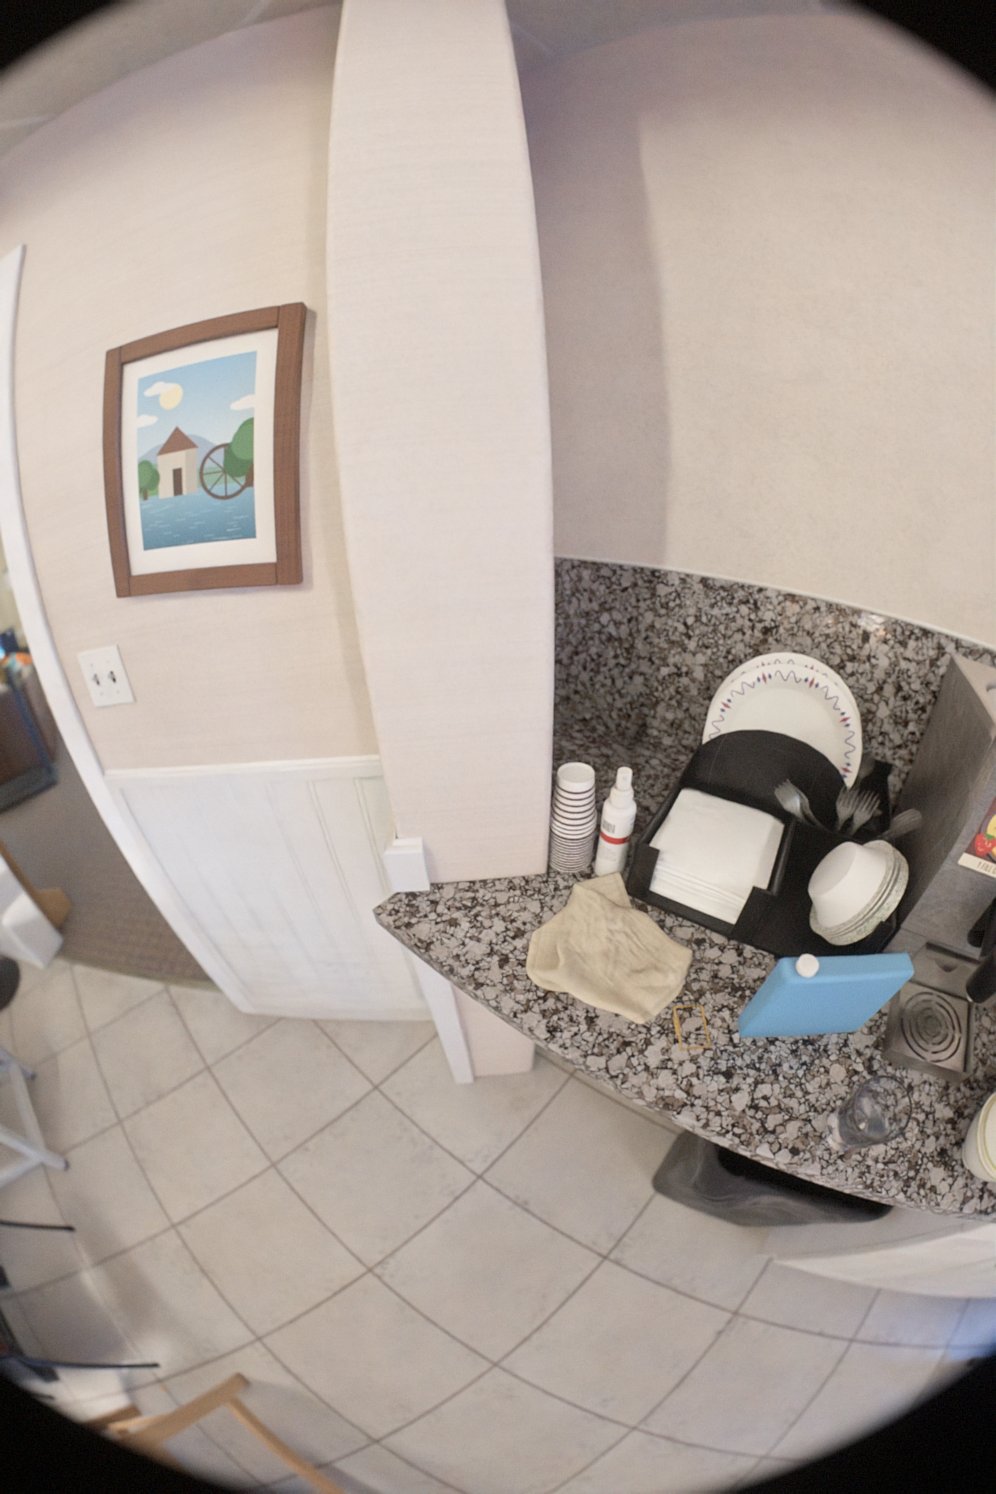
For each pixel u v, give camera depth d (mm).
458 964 500
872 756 602
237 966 1075
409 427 358
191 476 516
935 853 329
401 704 490
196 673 674
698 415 600
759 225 342
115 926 1453
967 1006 280
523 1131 899
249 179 285
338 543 602
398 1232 632
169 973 1300
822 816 538
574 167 430
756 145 229
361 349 316
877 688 564
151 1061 970
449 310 304
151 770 754
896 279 260
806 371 448
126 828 805
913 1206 126
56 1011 1019
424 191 231
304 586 627
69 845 1878
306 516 579
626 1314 384
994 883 256
